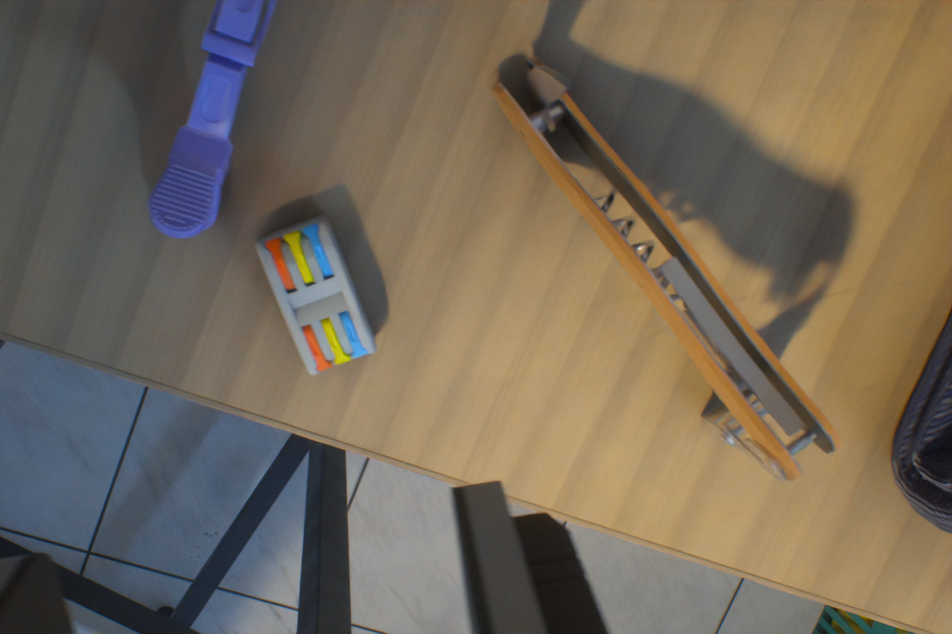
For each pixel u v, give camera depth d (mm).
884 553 300
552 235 256
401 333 256
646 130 253
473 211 251
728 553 290
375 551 1254
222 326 248
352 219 247
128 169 235
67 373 1131
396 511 1244
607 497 279
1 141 228
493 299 258
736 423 280
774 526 291
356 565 1254
